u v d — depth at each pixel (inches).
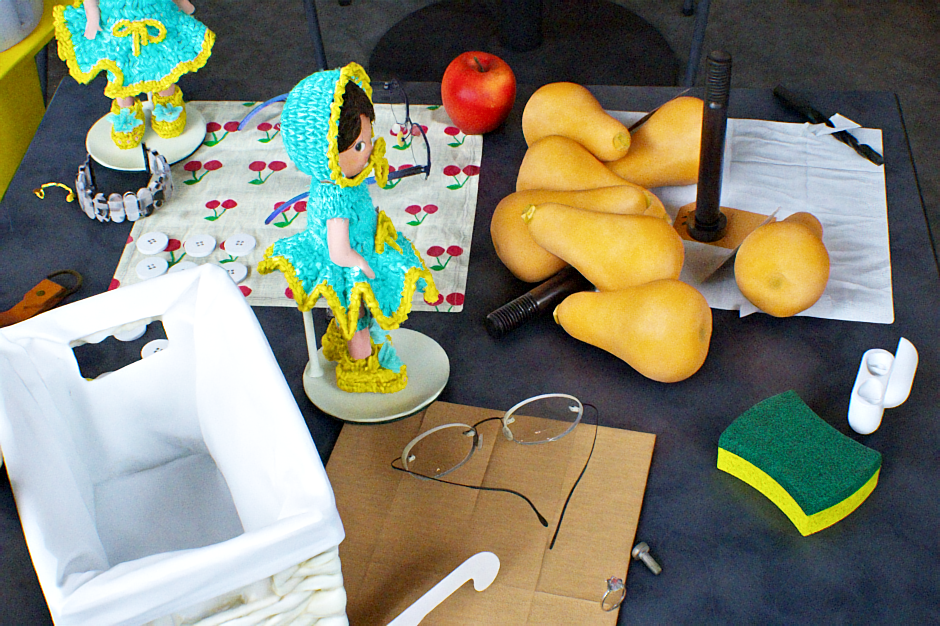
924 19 117.17
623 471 41.34
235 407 37.56
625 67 111.25
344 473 41.60
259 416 36.32
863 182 50.94
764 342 45.26
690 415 43.09
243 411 37.19
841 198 50.29
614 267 44.74
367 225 41.46
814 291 44.70
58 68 115.57
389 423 42.98
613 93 55.44
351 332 40.58
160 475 40.33
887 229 48.99
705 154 47.21
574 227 44.72
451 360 45.09
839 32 116.08
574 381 44.27
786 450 40.42
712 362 44.69
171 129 53.49
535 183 47.99
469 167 52.22
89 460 40.07
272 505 36.01
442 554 39.38
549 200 46.31
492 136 53.63
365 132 40.32
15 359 37.58
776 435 40.84
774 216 49.71
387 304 41.40
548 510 40.39
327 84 39.78
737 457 40.86
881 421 42.68
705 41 115.63
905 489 40.76
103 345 46.05
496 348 45.42
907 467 41.35
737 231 49.11
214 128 54.46
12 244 49.88
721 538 39.71
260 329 37.13
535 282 47.63
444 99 53.20
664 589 38.52
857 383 42.05
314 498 32.99
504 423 41.70
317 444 42.69
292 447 34.17
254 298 47.40
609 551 39.28
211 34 52.17
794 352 44.90
